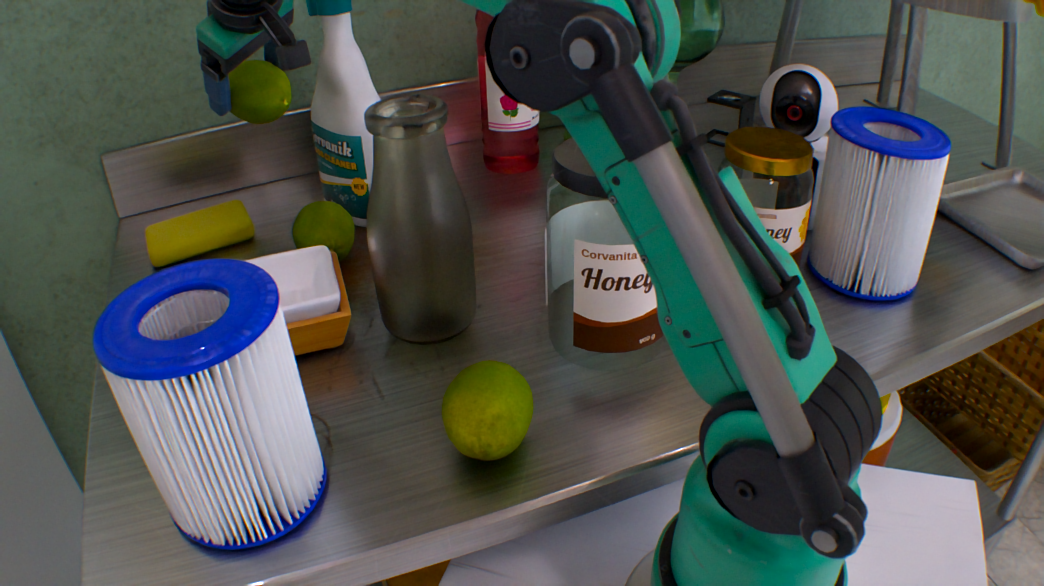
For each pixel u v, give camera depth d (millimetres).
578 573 504
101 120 725
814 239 628
